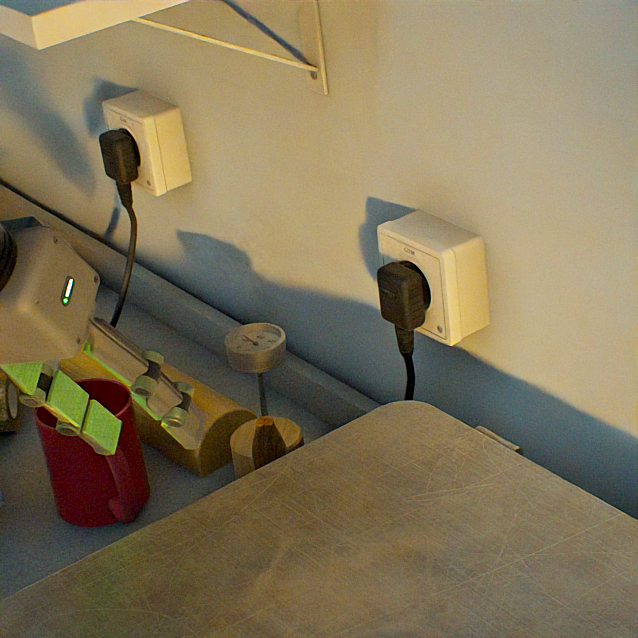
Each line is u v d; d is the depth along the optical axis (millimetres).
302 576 975
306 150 1350
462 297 1202
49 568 1296
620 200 1058
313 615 942
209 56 1421
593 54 1026
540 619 916
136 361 977
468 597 940
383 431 1105
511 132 1122
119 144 1500
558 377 1186
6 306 893
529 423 1238
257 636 931
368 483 1053
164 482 1385
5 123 1859
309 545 1001
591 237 1096
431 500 1028
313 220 1384
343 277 1379
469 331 1219
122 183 1520
